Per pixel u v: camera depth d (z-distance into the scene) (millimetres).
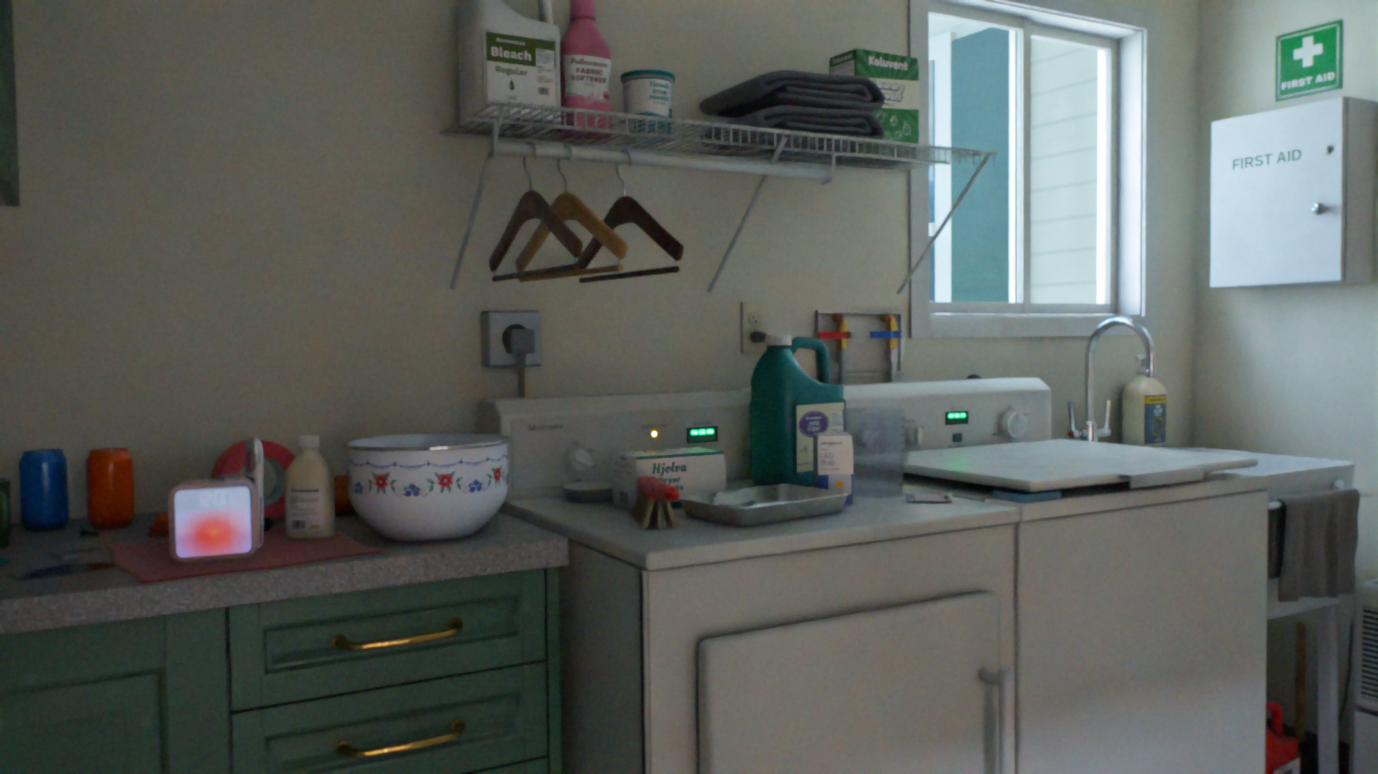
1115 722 1927
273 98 1930
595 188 2246
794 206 2495
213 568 1373
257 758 1399
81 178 1787
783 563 1541
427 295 2078
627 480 1778
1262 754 2148
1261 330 3047
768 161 2437
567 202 1888
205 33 1872
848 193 2571
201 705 1364
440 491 1495
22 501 1670
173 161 1854
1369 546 2810
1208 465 2037
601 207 2254
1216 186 2989
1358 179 2727
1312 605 2538
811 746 1523
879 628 1578
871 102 2281
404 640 1443
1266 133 2860
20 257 1748
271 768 1416
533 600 1582
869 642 1569
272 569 1369
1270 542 2432
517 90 1989
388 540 1560
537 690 1589
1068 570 1854
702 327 2383
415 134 2057
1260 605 2129
